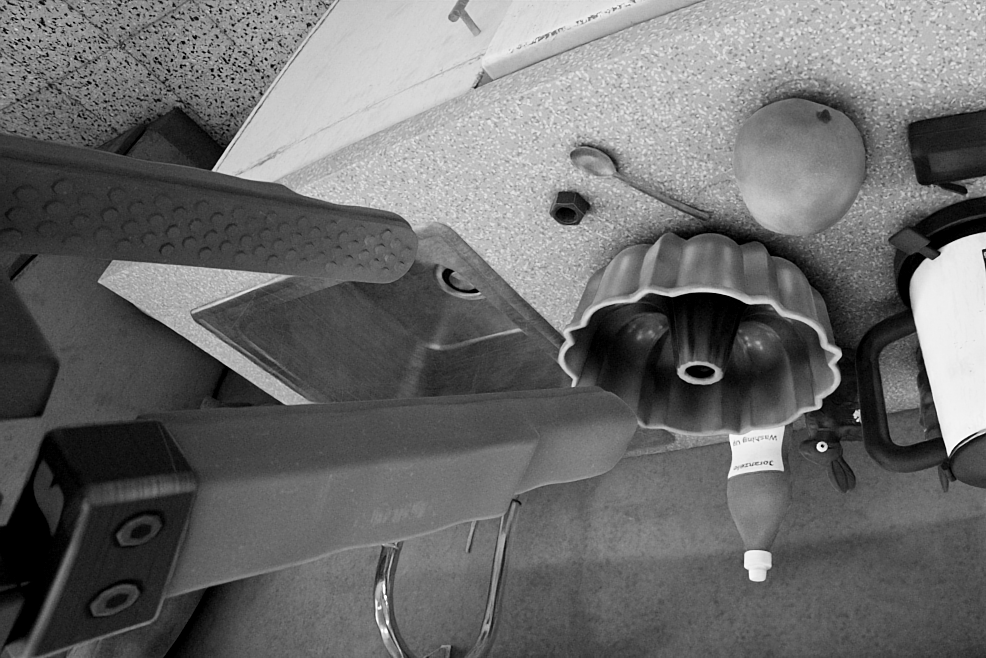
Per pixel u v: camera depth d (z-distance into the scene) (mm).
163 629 1059
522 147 627
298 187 651
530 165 644
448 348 1157
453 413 114
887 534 897
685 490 1024
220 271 738
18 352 57
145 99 1590
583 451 145
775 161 549
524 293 782
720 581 924
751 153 556
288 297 774
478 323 1111
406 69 828
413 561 1090
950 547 862
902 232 665
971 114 609
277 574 1165
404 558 1100
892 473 944
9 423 1172
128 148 1482
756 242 704
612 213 694
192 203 128
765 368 841
